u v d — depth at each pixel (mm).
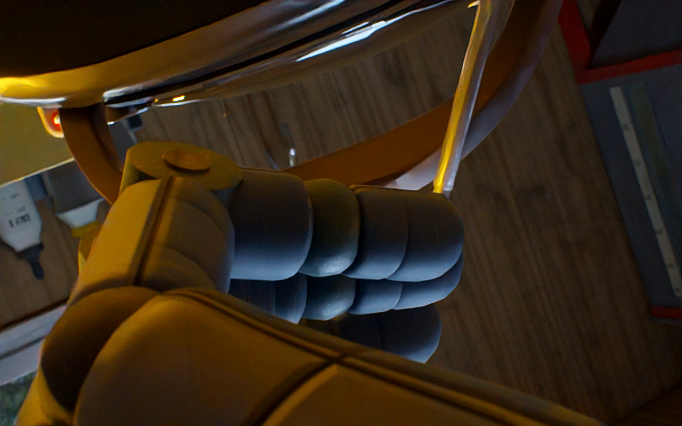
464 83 293
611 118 3190
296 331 81
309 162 327
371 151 319
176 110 2775
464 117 296
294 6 303
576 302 3320
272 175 121
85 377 81
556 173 3297
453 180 302
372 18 335
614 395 3378
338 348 79
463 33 3160
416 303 146
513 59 312
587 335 3336
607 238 3378
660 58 2901
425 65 3102
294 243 119
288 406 74
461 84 294
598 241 3362
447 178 301
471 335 3152
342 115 2983
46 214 2628
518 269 3229
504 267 3207
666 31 2916
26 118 848
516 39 315
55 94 335
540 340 3259
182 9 307
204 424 74
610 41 3142
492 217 3192
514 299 3221
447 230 129
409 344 155
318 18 312
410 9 347
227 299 84
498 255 3199
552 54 3299
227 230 110
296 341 79
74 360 82
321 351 78
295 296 136
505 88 312
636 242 3312
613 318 3382
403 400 74
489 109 311
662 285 3280
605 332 3367
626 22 3082
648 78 2982
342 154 323
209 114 2814
